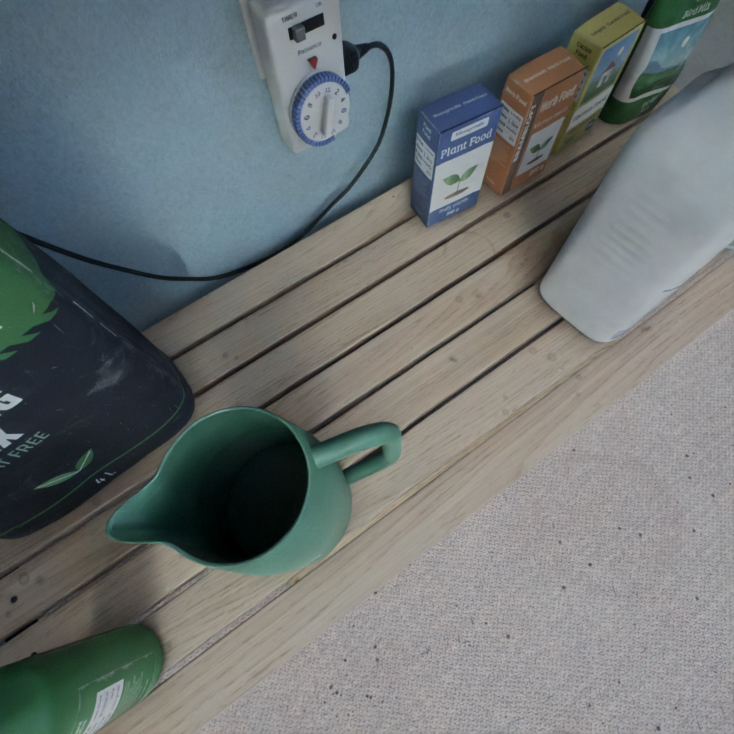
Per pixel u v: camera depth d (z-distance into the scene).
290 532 0.223
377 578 0.365
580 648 0.464
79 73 0.291
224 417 0.260
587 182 0.514
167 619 0.357
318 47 0.337
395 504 0.503
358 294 0.473
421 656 0.464
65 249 0.346
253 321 0.456
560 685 0.452
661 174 0.279
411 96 0.481
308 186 0.495
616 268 0.353
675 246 0.302
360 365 0.435
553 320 0.450
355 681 0.457
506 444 0.404
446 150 0.402
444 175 0.430
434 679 0.456
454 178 0.442
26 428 0.272
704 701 0.445
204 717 0.332
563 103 0.431
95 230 0.384
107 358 0.283
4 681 0.229
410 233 0.493
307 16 0.314
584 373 0.427
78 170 0.337
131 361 0.308
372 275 0.474
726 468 0.529
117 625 0.356
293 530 0.223
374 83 0.438
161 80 0.323
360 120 0.465
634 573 0.489
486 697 0.450
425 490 0.390
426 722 0.443
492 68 0.523
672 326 0.444
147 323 0.513
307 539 0.253
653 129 0.278
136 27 0.289
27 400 0.256
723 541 0.499
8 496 0.310
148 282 0.465
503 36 0.493
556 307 0.442
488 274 0.471
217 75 0.343
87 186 0.351
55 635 0.355
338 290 0.468
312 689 0.455
